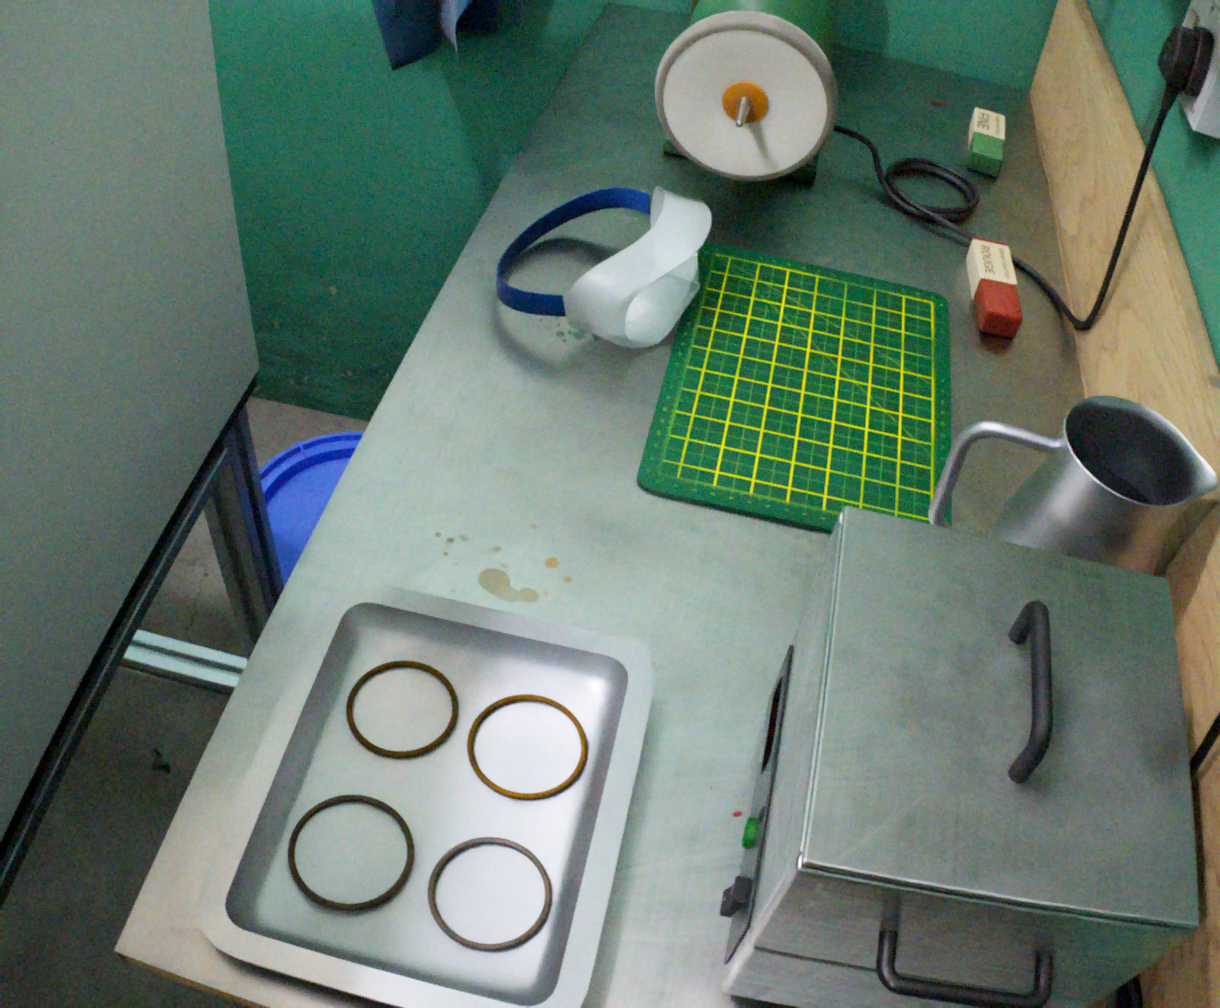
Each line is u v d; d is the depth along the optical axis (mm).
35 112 553
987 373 862
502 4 1331
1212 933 457
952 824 400
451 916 537
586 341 845
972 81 1241
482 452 758
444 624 641
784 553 719
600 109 1096
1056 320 922
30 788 699
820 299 901
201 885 515
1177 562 616
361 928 528
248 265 1749
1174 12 800
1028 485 614
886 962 405
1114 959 403
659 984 522
